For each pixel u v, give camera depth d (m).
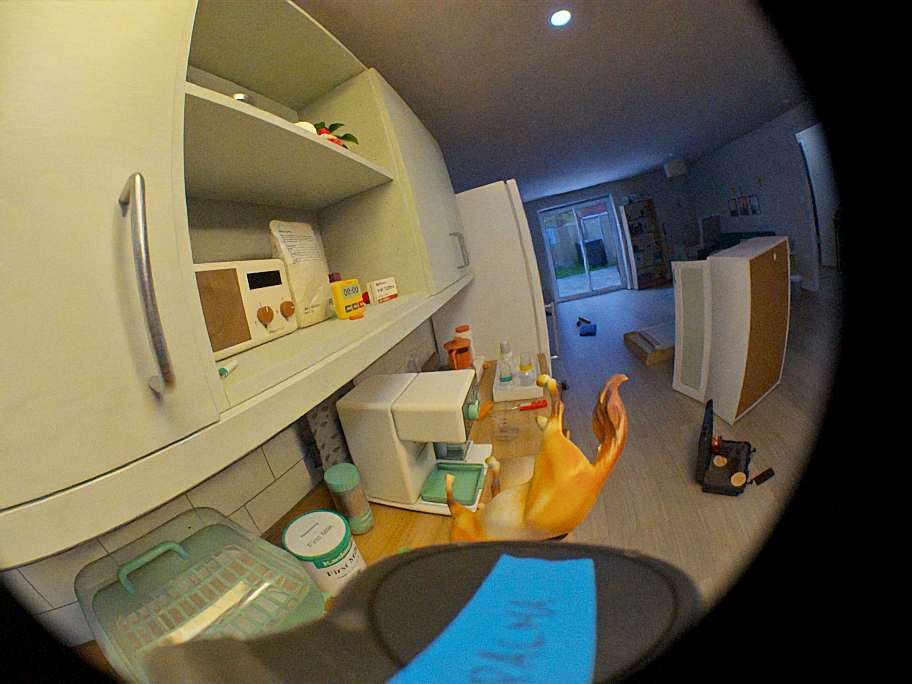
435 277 0.726
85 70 0.099
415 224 0.710
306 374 0.268
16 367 0.062
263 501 0.457
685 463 0.655
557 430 0.148
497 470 0.208
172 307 0.165
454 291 0.893
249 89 0.652
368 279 0.771
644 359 1.859
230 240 0.550
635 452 1.019
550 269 5.289
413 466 0.552
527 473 0.524
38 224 0.085
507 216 1.329
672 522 0.411
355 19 0.655
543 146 2.085
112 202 0.133
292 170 0.506
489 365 1.331
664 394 1.308
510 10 0.620
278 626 0.107
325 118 0.785
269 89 0.682
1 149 0.053
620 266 4.477
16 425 0.051
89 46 0.095
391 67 0.941
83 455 0.082
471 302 1.472
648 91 0.998
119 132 0.135
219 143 0.339
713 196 2.445
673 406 1.129
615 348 2.439
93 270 0.118
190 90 0.222
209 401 0.171
